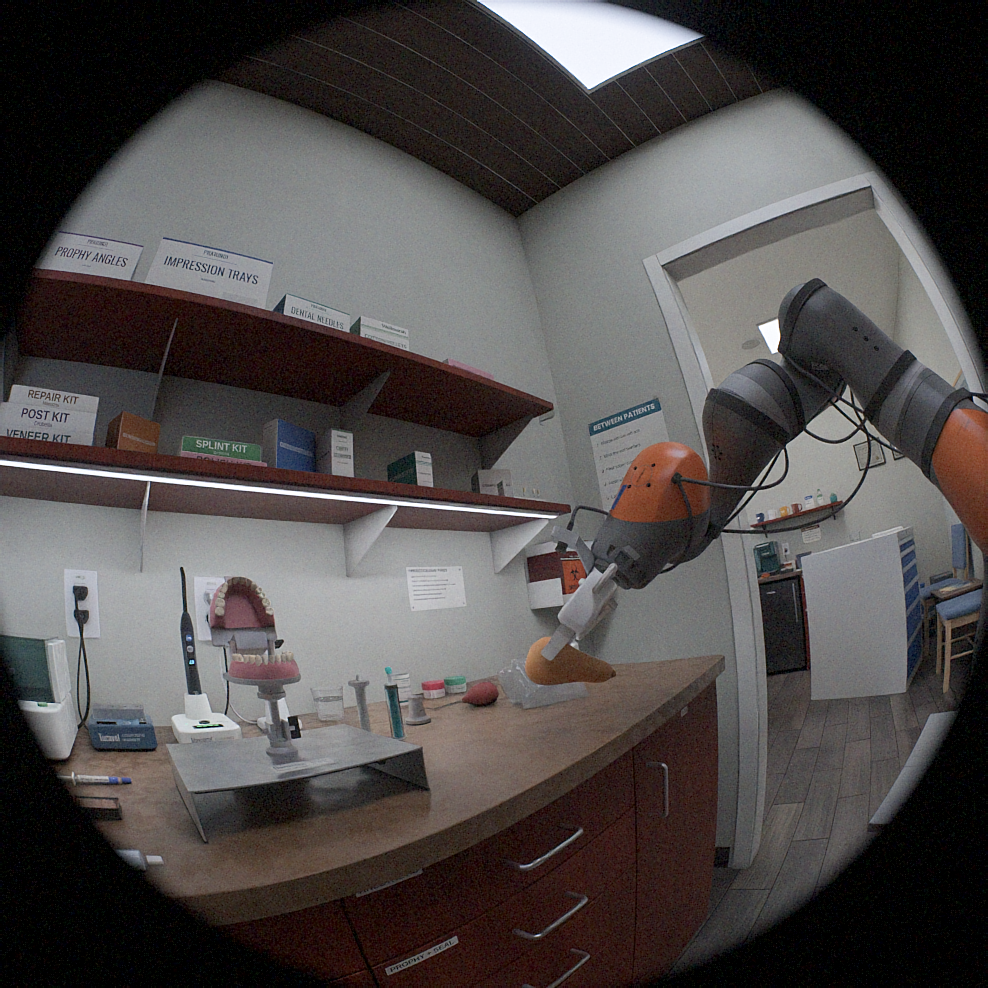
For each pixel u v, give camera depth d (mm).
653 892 529
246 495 657
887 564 1973
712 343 3243
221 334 649
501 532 1235
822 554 2433
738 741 1096
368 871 242
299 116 1067
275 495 680
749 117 1068
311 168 1076
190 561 694
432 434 1203
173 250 561
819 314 490
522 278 1774
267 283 699
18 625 401
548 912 369
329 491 684
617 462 1500
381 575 992
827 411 3561
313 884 209
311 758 357
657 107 1213
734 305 2704
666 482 574
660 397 1402
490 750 512
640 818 540
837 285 2307
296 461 764
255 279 681
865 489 3253
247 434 832
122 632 562
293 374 832
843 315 464
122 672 540
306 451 793
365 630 927
